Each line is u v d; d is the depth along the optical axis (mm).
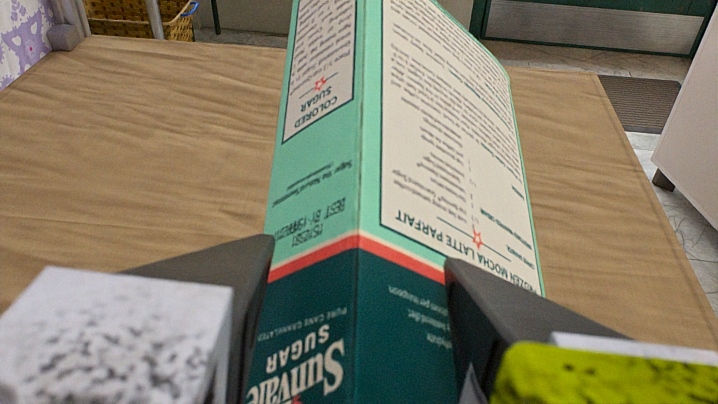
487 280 121
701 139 1550
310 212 143
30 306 62
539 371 51
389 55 166
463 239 157
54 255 486
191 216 532
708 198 1539
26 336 58
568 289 477
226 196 556
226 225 524
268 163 602
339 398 110
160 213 533
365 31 164
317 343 121
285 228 148
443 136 169
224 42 2508
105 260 484
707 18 2408
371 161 142
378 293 125
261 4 2528
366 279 124
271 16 2556
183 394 54
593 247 518
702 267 1516
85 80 728
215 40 2521
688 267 502
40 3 760
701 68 1532
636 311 461
